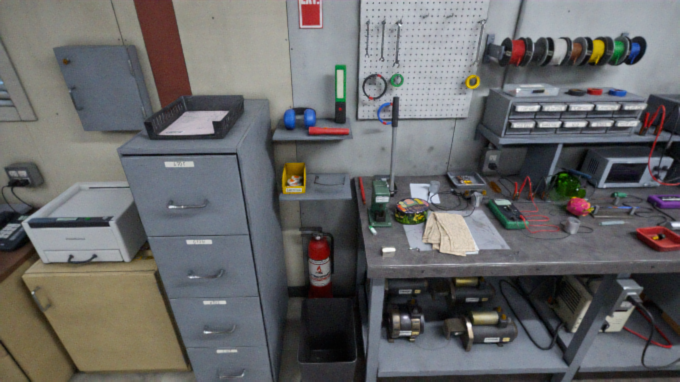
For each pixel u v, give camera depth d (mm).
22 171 1700
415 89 1581
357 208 1920
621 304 1304
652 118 1442
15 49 1478
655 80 1605
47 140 1683
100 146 1705
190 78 1553
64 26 1439
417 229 1390
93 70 1447
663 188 1677
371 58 1510
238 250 1257
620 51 1386
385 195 1358
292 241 2024
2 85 1662
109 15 1422
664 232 1330
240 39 1478
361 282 2091
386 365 1597
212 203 1155
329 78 1567
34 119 1618
